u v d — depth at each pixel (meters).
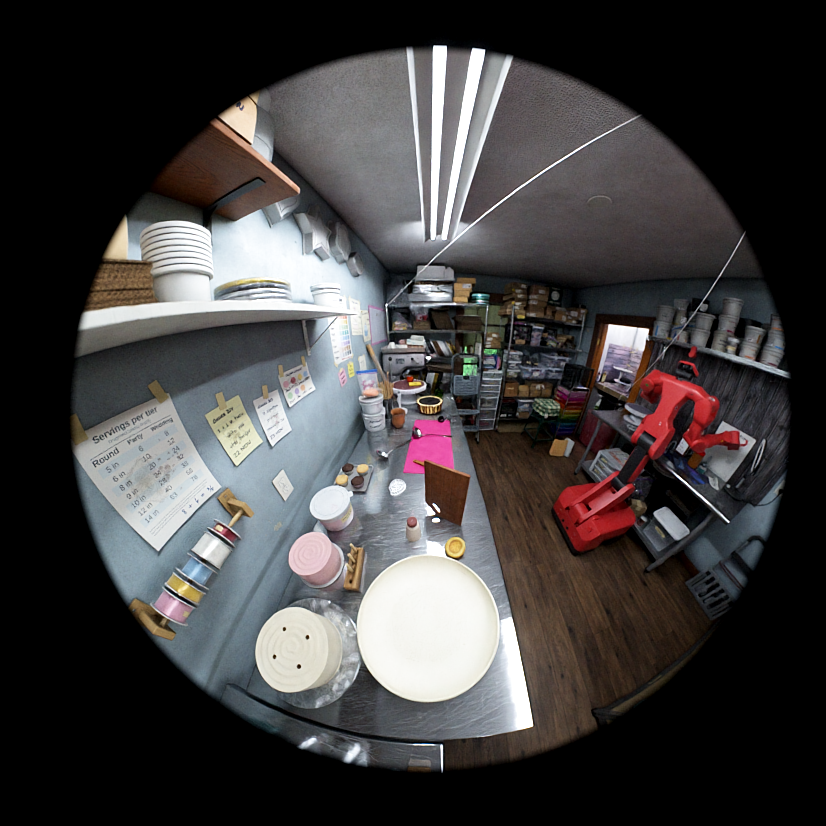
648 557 0.893
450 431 1.322
